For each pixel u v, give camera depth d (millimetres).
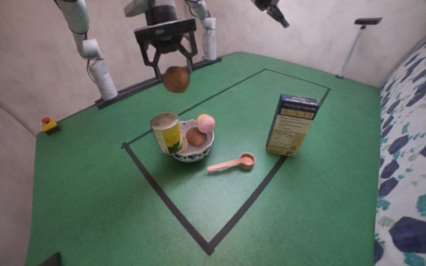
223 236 344
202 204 408
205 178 469
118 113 781
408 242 245
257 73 1096
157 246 331
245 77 1044
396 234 267
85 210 395
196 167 502
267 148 521
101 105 821
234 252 316
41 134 688
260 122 661
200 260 307
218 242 334
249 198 412
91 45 647
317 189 412
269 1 533
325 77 1039
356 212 347
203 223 370
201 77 1076
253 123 658
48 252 312
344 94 837
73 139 641
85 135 658
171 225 368
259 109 737
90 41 644
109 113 788
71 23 490
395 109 552
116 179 476
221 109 751
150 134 638
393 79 762
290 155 509
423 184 280
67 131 692
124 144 599
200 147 556
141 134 641
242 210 388
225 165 471
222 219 375
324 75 1069
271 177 456
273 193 417
